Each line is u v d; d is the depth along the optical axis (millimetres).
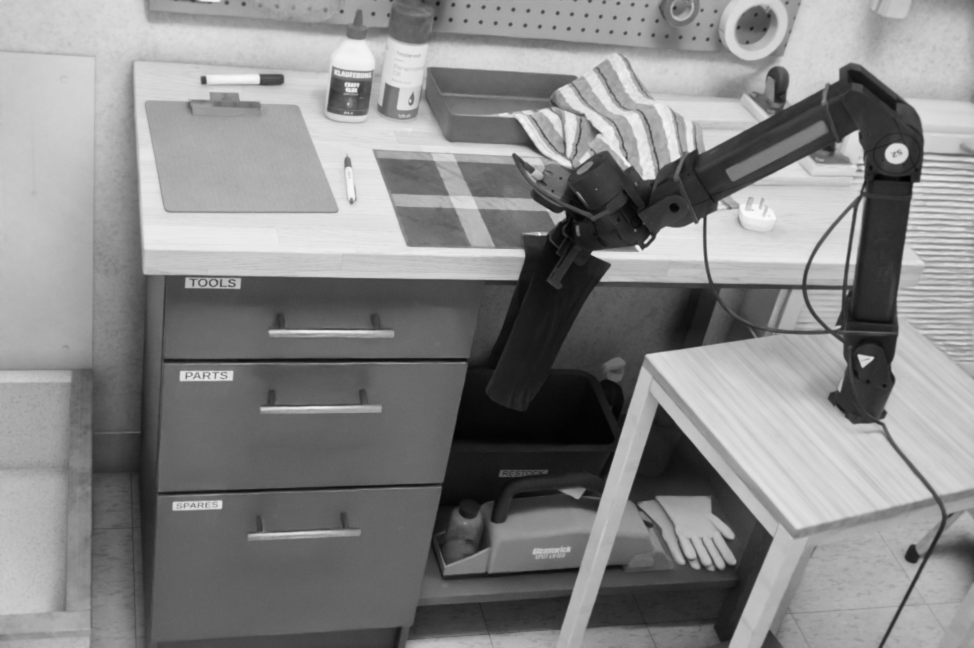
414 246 1687
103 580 2248
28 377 2275
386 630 2200
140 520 2381
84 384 2284
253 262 1624
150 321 2046
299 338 1747
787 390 1629
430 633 2279
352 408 1786
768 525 1457
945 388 1698
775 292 2474
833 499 1464
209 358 1732
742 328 2570
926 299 2548
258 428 1823
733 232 1878
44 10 1929
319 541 1982
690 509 2424
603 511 1776
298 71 2072
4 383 2255
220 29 2010
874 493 1486
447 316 1785
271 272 1639
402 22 1896
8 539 2229
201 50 2023
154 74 1973
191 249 1593
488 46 2135
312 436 1855
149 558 2026
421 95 2079
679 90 2272
